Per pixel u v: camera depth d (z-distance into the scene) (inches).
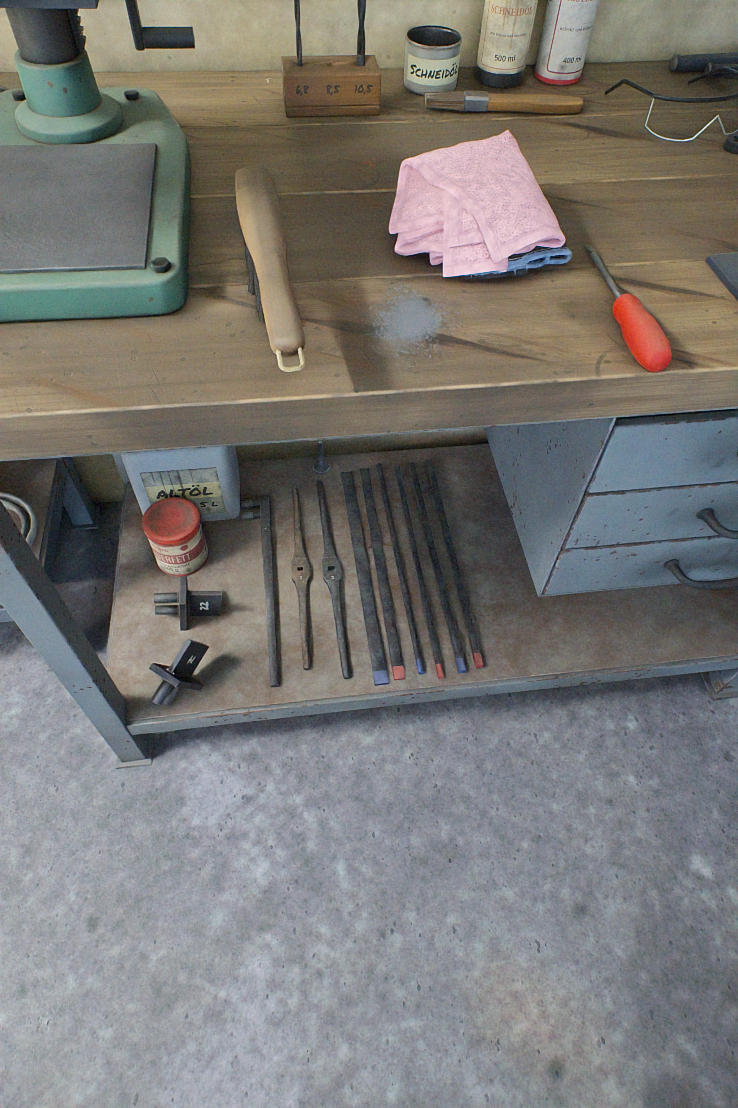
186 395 22.75
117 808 48.45
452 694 48.30
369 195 30.70
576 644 49.80
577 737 52.45
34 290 23.73
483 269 26.30
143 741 49.87
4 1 18.69
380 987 42.72
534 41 39.20
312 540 54.60
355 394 23.10
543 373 23.94
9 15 27.03
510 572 53.35
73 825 47.73
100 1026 41.25
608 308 26.26
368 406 23.57
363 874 46.40
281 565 53.10
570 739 52.34
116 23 36.15
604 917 45.36
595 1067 40.81
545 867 47.01
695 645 50.06
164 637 49.16
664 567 37.84
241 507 56.37
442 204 26.96
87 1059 40.35
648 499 32.76
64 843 47.04
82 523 62.44
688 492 32.73
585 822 48.82
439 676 47.59
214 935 44.09
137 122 30.90
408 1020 41.80
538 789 50.06
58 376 23.10
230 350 24.17
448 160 27.59
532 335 25.17
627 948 44.38
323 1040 41.12
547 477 35.92
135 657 48.17
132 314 24.89
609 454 29.76
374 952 43.79
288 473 58.71
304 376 23.49
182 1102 39.34
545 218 26.20
